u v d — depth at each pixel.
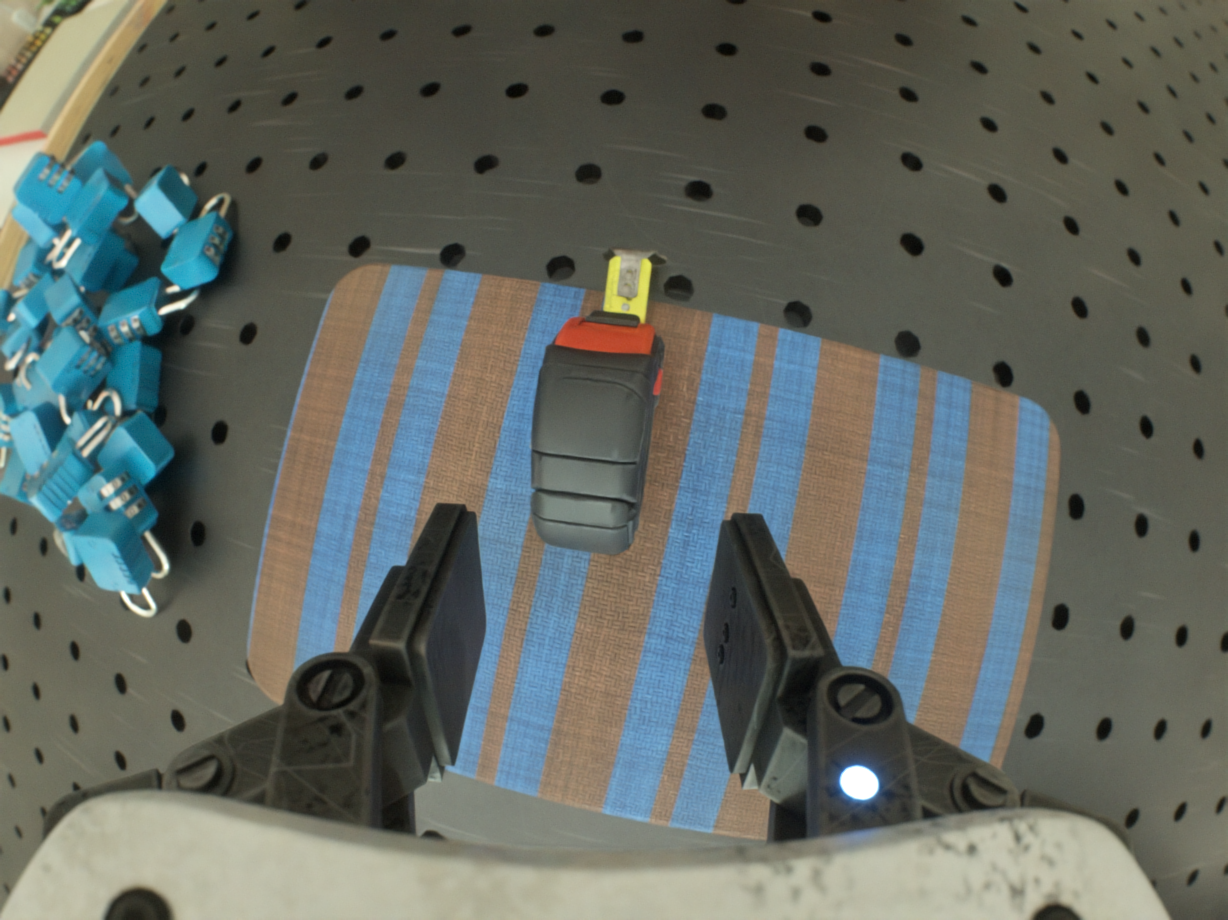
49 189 0.181
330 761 0.052
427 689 0.072
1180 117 0.220
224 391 0.233
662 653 0.204
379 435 0.222
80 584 0.228
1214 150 0.215
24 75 0.367
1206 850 0.162
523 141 0.238
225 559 0.223
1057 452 0.201
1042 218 0.217
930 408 0.208
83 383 0.204
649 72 0.239
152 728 0.215
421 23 0.256
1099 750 0.183
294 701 0.059
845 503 0.206
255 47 0.268
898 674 0.196
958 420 0.207
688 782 0.197
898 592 0.200
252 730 0.059
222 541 0.224
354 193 0.241
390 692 0.069
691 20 0.243
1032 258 0.215
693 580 0.207
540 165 0.235
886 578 0.202
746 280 0.222
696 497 0.210
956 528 0.202
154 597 0.216
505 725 0.204
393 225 0.237
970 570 0.199
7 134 0.346
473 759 0.203
